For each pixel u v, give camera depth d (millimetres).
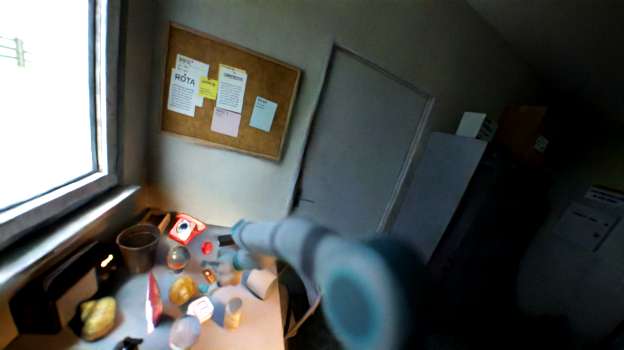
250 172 1203
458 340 1789
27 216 458
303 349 1339
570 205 2007
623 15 849
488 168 1118
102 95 645
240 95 1024
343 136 1344
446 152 1292
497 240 1467
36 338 471
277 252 312
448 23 1194
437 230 1255
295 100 1126
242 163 1171
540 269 2235
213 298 775
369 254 165
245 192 1238
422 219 1389
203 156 1095
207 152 1094
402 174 1561
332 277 181
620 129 1808
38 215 486
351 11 1030
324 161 1371
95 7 558
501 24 1235
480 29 1268
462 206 1171
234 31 926
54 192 544
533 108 1312
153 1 774
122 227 890
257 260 501
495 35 1317
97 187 693
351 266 168
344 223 1610
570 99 1708
